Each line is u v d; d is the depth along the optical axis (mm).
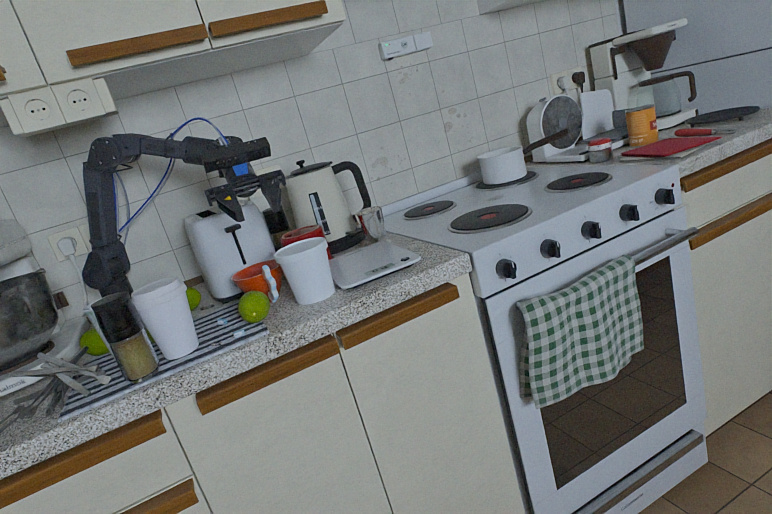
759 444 1377
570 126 1539
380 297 851
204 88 1233
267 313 849
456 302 939
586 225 992
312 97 1344
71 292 1182
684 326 1174
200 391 770
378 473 926
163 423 756
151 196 1158
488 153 1476
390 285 861
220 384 774
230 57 1061
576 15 1657
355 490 911
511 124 1616
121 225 1204
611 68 1604
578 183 1146
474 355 975
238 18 913
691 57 1558
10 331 860
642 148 1277
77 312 1194
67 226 1159
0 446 677
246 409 805
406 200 1465
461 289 939
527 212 1042
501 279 941
